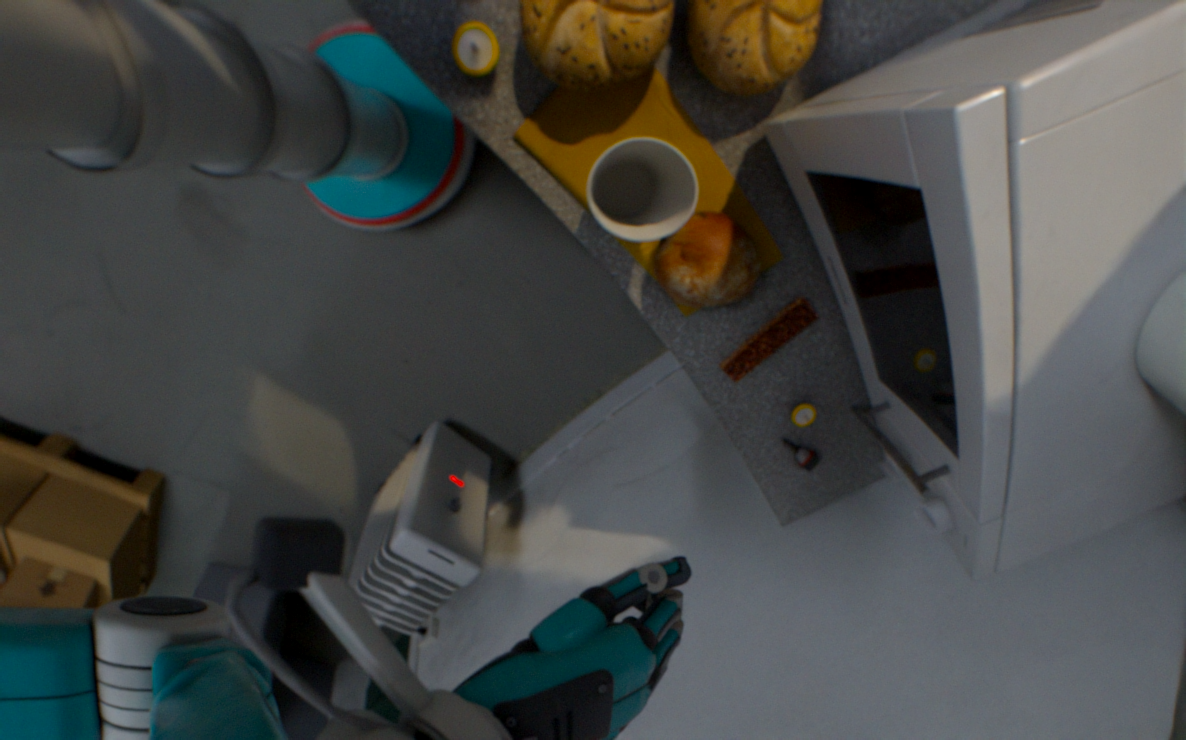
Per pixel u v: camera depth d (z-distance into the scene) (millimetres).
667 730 724
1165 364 109
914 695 509
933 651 503
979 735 451
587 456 1070
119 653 108
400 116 241
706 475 799
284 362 695
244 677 121
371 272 579
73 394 399
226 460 867
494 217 547
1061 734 388
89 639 99
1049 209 72
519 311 805
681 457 853
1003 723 435
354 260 533
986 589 469
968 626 479
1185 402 112
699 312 323
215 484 917
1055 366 157
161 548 1002
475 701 118
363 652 88
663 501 851
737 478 751
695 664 719
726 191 200
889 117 70
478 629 1165
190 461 796
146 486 721
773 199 205
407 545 841
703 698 697
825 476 556
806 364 386
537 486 1185
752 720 640
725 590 715
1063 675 395
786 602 645
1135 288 88
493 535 1266
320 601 76
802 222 225
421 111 250
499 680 121
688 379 913
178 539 1014
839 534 611
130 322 365
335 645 1913
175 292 377
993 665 453
